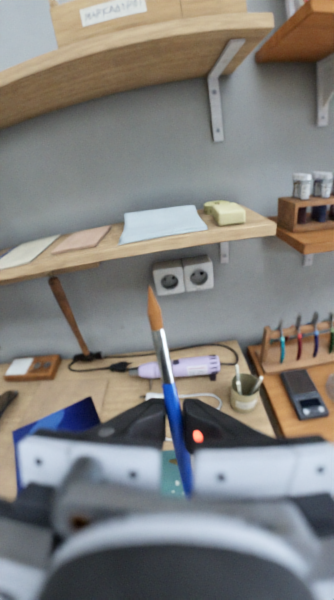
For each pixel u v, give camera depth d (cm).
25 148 38.1
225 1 17.3
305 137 36.1
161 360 11.5
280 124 35.3
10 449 43.6
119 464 5.5
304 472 5.1
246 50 22.9
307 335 61.9
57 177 41.2
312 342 56.2
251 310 57.2
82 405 51.9
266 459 5.2
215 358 49.7
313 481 5.0
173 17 18.5
